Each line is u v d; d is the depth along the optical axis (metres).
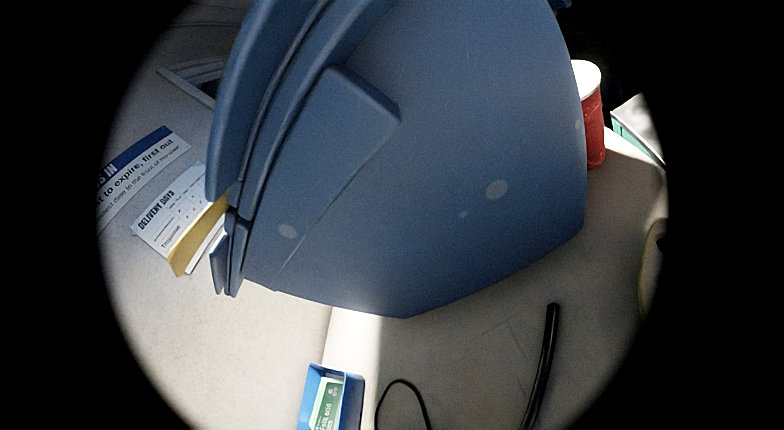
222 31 0.869
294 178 0.060
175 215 0.317
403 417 0.165
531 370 0.107
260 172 0.056
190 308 0.258
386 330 0.292
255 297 0.382
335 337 0.400
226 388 0.214
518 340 0.135
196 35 0.628
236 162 0.051
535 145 0.074
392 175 0.088
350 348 0.335
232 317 0.317
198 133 0.459
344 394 0.214
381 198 0.098
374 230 0.115
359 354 0.305
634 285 0.065
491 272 0.167
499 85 0.057
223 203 0.070
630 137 0.140
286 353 0.351
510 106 0.062
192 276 0.295
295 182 0.061
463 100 0.063
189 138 0.425
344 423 0.182
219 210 0.069
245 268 0.109
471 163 0.083
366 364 0.276
